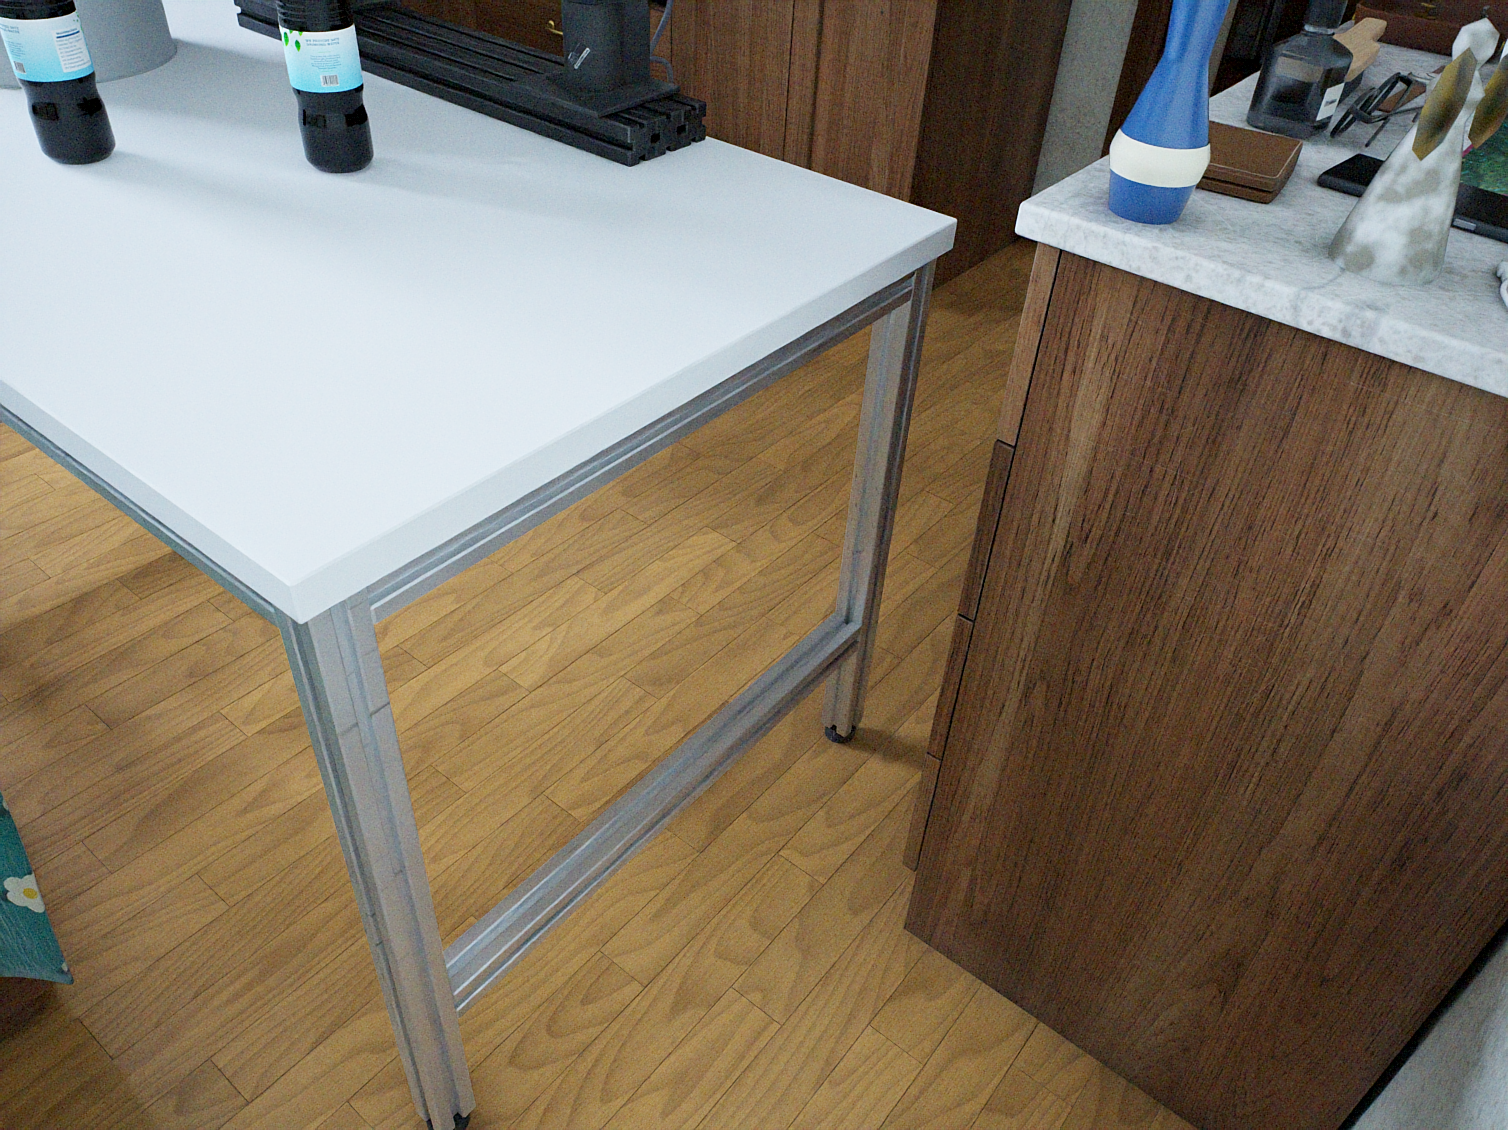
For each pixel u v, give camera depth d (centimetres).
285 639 70.0
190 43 138.2
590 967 124.5
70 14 100.2
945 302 258.1
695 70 255.3
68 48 100.8
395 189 106.7
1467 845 81.0
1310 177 85.3
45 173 104.8
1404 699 78.8
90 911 126.2
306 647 68.4
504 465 72.7
